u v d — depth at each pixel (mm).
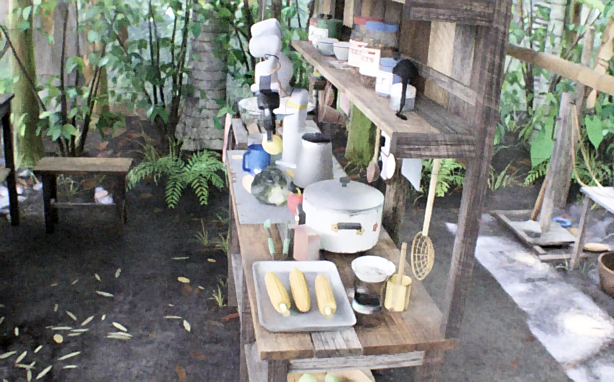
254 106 3841
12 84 4123
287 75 2549
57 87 4219
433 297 3379
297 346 1501
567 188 4768
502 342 2977
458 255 1484
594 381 2669
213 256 3673
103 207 3862
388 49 1816
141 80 4634
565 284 3587
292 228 2033
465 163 1485
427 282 3540
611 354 2881
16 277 3218
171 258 3603
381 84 1713
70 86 4301
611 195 3562
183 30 4488
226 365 2686
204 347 2801
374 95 1749
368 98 1704
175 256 3634
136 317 2983
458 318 1544
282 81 2571
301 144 2434
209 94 5016
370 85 1853
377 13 2282
